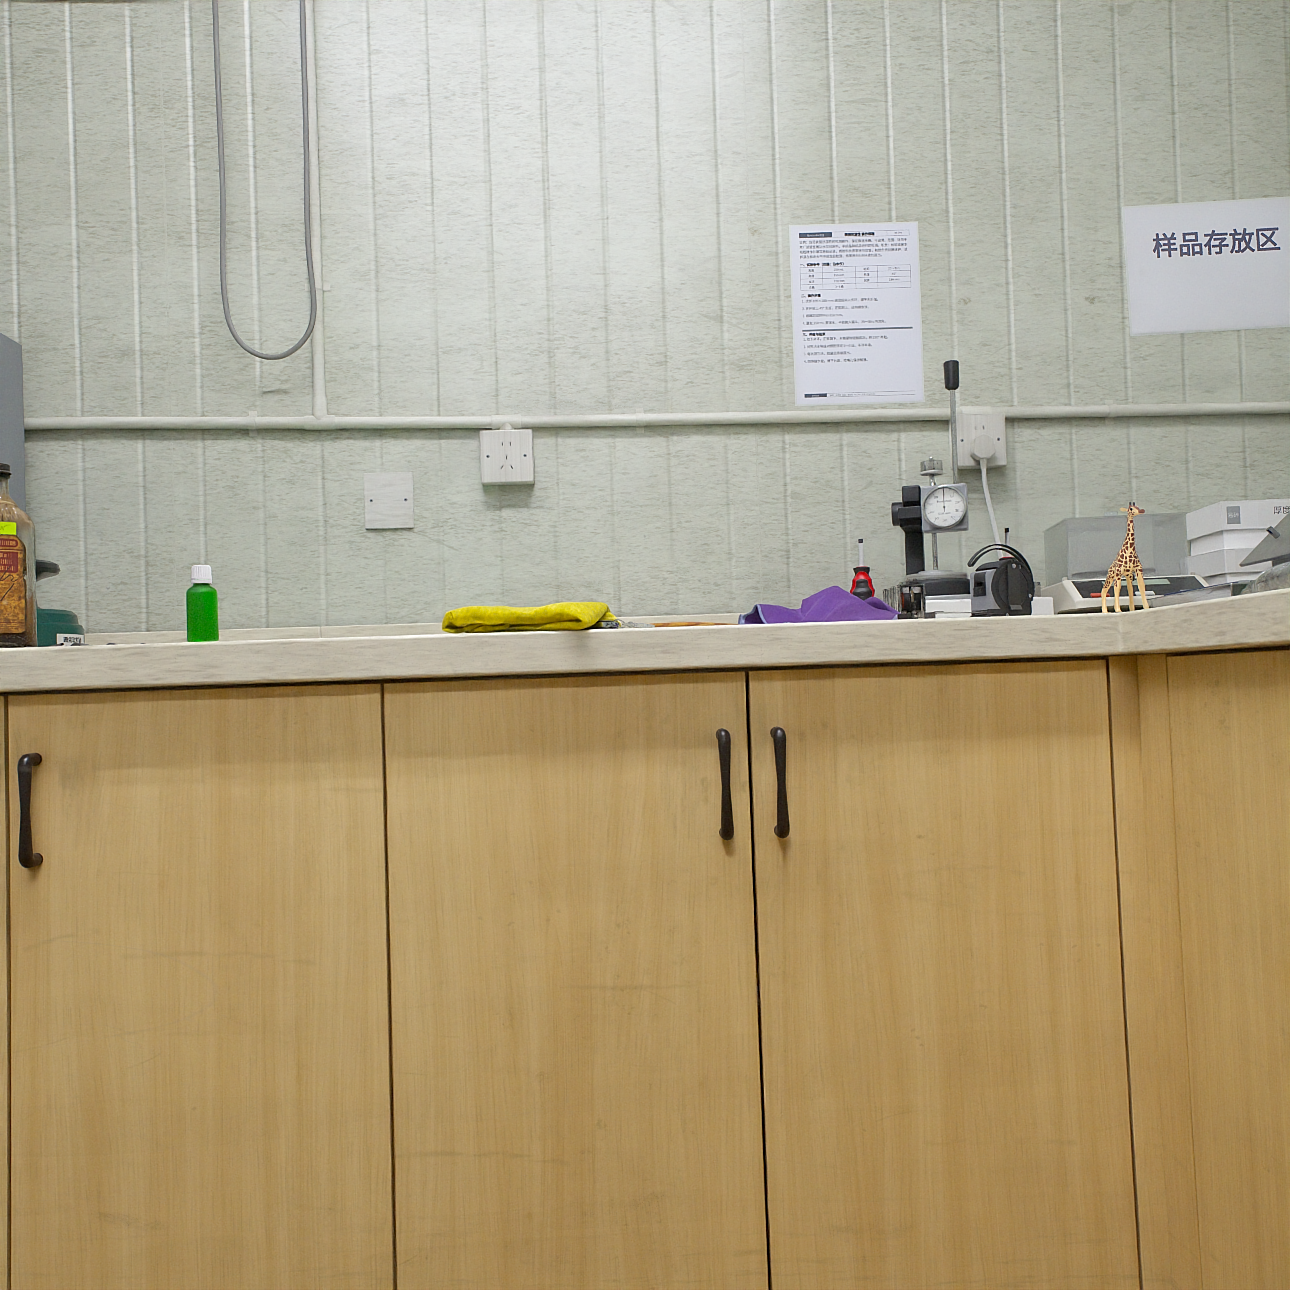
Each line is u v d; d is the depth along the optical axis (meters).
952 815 1.457
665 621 2.100
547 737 1.447
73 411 2.103
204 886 1.431
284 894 1.433
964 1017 1.449
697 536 2.124
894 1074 1.444
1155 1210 1.447
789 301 2.142
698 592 2.120
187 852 1.432
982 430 2.109
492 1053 1.433
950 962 1.450
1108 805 1.462
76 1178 1.416
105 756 1.433
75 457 2.100
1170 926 1.406
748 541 2.126
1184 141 2.171
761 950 1.445
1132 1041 1.453
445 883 1.438
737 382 2.135
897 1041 1.446
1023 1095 1.447
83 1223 1.414
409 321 2.124
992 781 1.459
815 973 1.446
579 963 1.439
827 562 2.128
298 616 2.101
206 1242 1.417
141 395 2.108
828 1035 1.444
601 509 2.121
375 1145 1.426
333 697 1.442
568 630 1.430
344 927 1.433
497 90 2.142
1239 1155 1.272
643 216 2.141
